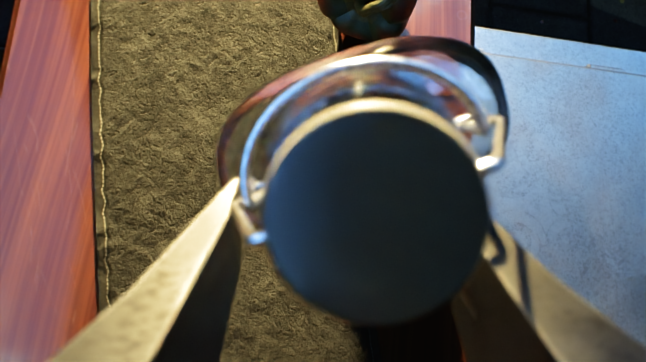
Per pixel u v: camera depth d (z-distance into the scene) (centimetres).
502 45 59.0
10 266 30.3
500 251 8.4
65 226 31.3
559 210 53.7
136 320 7.0
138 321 7.0
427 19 38.5
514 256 8.3
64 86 32.8
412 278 5.1
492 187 52.8
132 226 31.6
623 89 58.0
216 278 8.9
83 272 31.0
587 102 56.8
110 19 33.7
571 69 57.2
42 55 32.9
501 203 52.7
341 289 5.2
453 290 5.2
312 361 32.0
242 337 31.5
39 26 33.2
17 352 29.6
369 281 5.2
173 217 32.2
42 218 31.1
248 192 9.0
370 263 5.1
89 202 31.8
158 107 33.3
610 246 54.0
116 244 31.2
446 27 38.7
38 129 32.0
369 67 8.5
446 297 5.2
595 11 170.0
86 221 31.5
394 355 33.4
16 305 30.0
